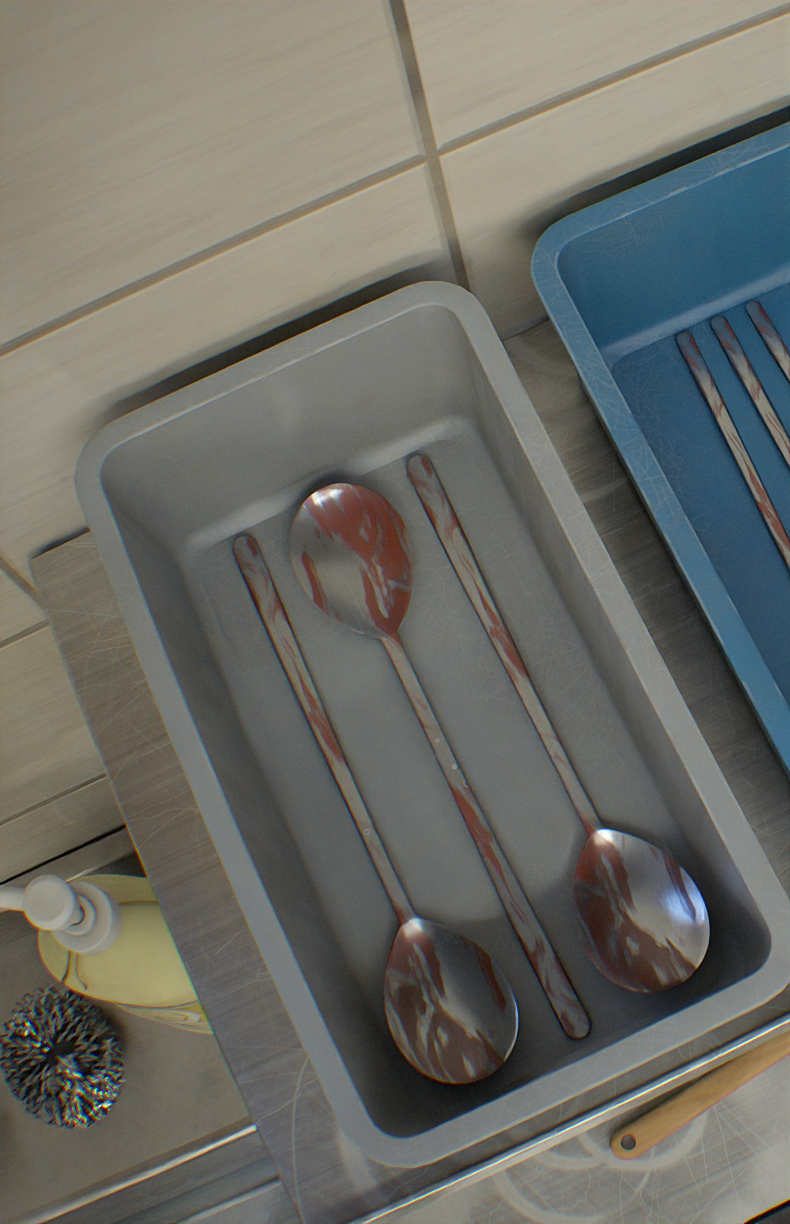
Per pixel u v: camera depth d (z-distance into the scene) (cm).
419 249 60.2
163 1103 95.1
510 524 64.7
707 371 67.0
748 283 68.5
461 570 63.5
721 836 52.7
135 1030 96.6
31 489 60.5
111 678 62.1
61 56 43.1
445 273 62.5
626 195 60.7
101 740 61.2
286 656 62.0
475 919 59.3
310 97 50.1
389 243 59.0
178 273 54.2
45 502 61.7
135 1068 95.7
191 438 58.5
